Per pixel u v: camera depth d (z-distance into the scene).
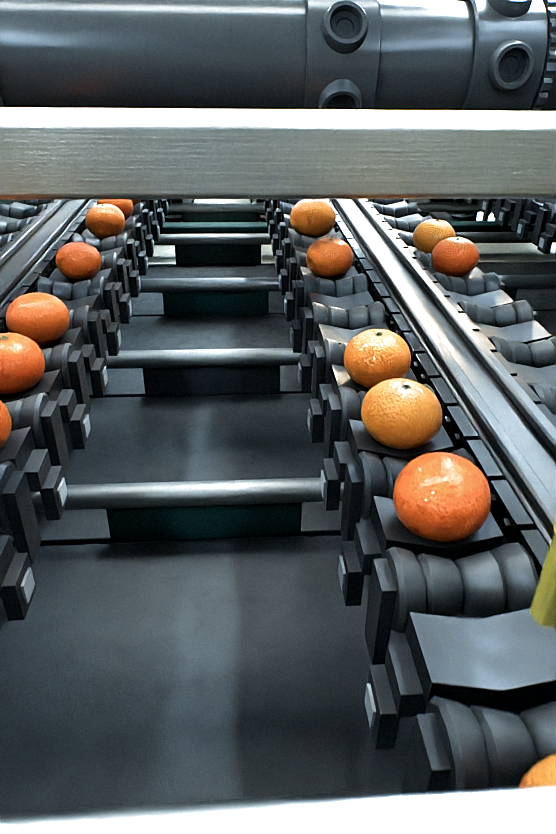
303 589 0.584
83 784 0.429
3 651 0.521
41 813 0.351
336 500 0.480
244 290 1.136
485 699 0.294
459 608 0.339
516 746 0.256
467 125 0.337
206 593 0.579
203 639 0.534
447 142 0.340
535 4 0.614
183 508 0.619
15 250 0.811
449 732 0.254
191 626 0.546
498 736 0.257
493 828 0.124
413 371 0.572
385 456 0.453
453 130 0.337
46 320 0.582
